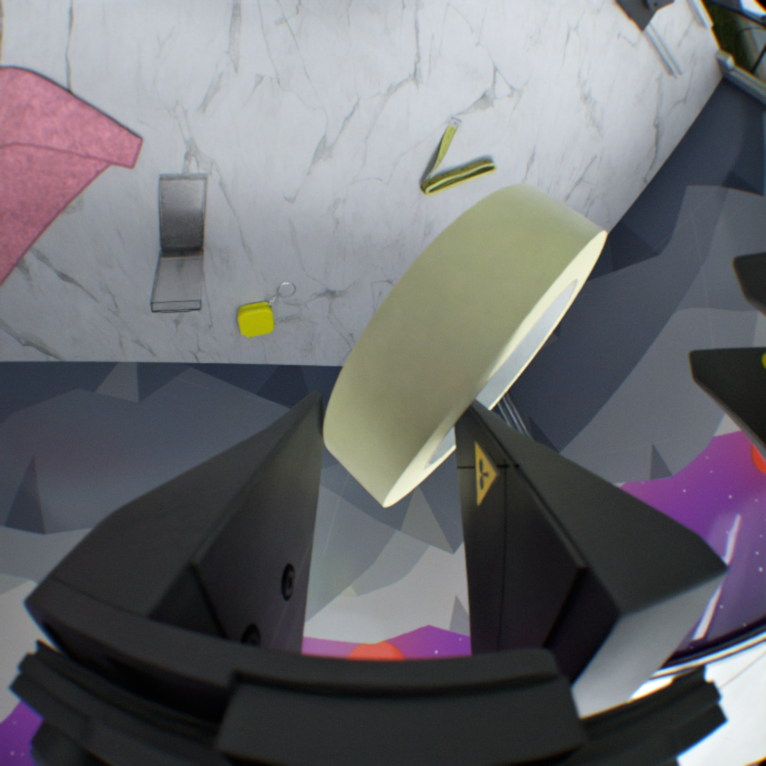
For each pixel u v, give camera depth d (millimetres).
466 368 65
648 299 470
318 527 434
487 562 66
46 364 375
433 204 403
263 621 52
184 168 274
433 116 303
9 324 301
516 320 62
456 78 268
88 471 336
